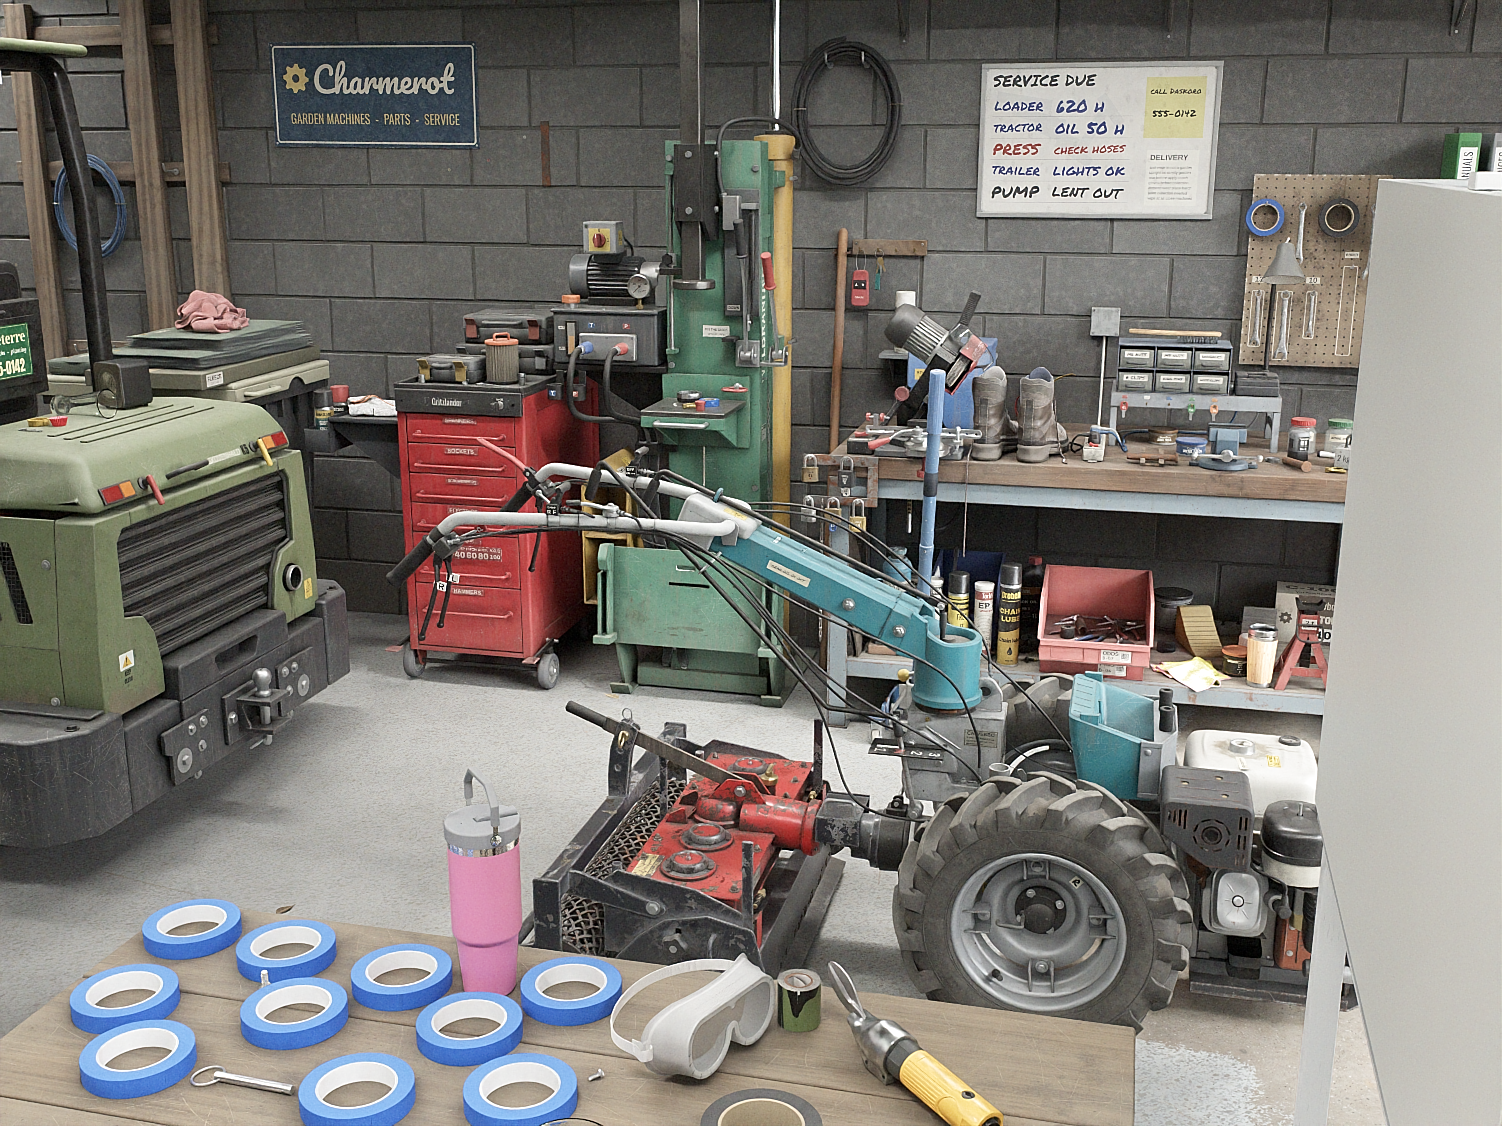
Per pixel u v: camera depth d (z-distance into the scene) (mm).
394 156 5462
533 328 5128
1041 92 4863
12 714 3606
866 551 5303
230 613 4141
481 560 4976
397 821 4102
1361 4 4587
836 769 4446
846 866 3844
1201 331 4627
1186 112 4772
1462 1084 1144
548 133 5297
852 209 5110
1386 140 4661
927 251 5088
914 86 4962
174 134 5652
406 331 5619
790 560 3213
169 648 3871
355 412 5074
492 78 5303
